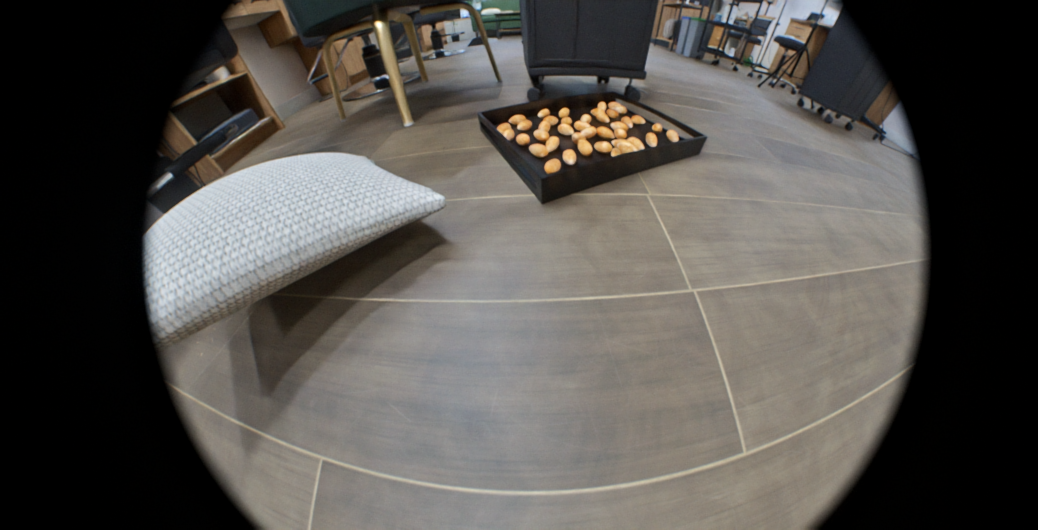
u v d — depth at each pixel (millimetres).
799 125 775
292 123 984
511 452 168
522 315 250
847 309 216
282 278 166
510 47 1985
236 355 199
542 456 165
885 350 167
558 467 159
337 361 211
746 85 1295
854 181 464
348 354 218
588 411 188
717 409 175
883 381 145
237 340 212
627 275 278
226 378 177
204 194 142
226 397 163
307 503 119
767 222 333
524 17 521
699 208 353
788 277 260
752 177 424
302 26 383
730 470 139
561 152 448
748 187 398
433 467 157
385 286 275
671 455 156
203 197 138
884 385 142
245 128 742
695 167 436
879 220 343
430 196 253
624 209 351
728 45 3076
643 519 126
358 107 896
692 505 127
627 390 197
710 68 1659
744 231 319
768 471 130
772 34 2102
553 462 162
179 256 98
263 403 169
